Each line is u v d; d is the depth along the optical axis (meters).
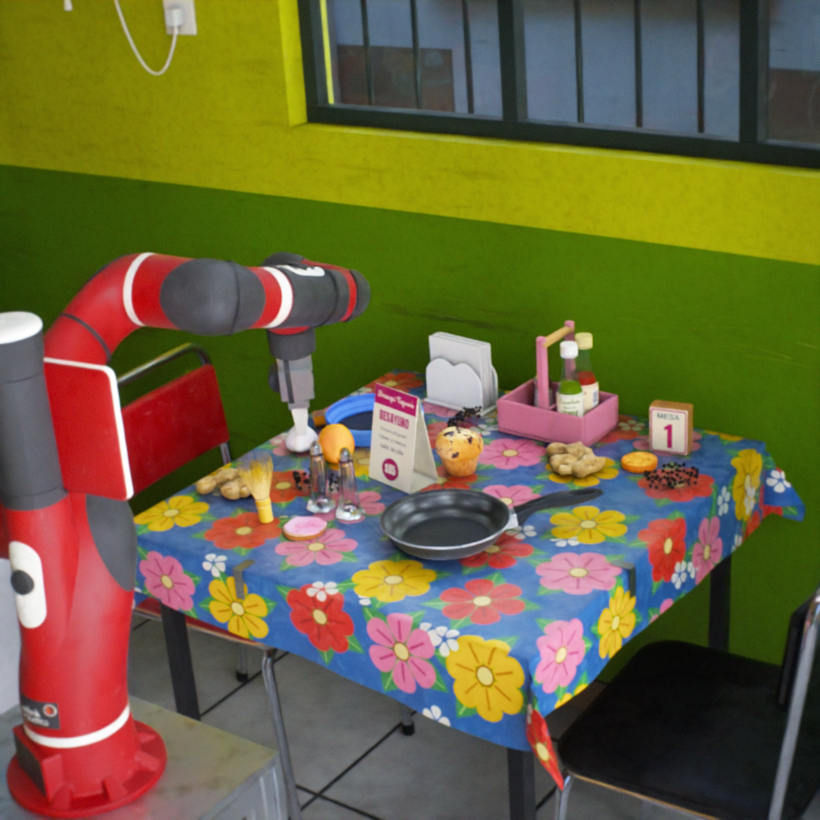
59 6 3.339
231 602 2.294
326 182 3.058
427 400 2.820
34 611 1.743
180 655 2.507
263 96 3.075
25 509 1.701
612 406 2.627
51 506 1.710
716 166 2.537
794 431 2.624
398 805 2.896
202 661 3.434
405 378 2.946
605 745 2.275
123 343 3.621
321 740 3.116
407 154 2.911
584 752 2.265
